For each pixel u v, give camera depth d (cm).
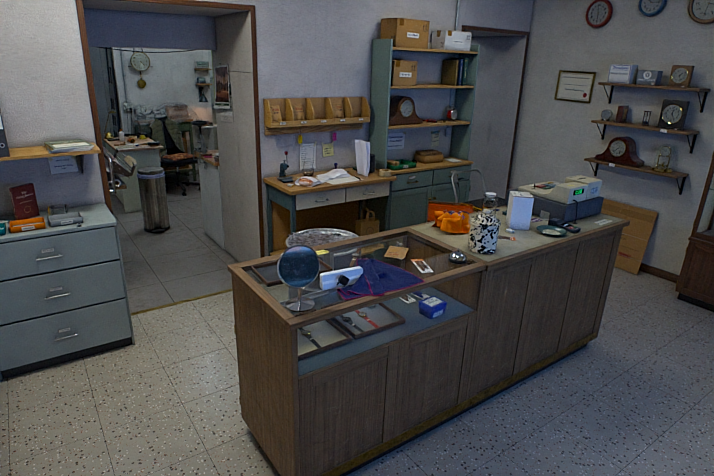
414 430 230.8
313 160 398.2
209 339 321.3
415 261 221.0
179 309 358.0
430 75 440.5
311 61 370.8
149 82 689.8
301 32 359.0
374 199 432.3
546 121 505.9
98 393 266.0
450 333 224.7
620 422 255.9
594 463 228.6
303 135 386.3
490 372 256.2
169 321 341.4
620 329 348.4
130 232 509.6
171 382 277.6
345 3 372.3
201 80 723.9
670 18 393.6
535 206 294.0
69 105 288.2
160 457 224.8
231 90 385.7
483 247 231.5
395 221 429.9
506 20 477.8
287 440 192.4
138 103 689.8
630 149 425.3
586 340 312.9
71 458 221.9
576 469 225.0
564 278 271.8
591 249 280.2
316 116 386.9
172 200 626.5
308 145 391.4
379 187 388.3
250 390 220.7
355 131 413.9
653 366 305.4
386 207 403.2
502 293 239.8
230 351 309.0
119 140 605.2
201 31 386.2
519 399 272.2
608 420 257.2
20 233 257.8
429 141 464.5
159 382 277.1
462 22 445.7
